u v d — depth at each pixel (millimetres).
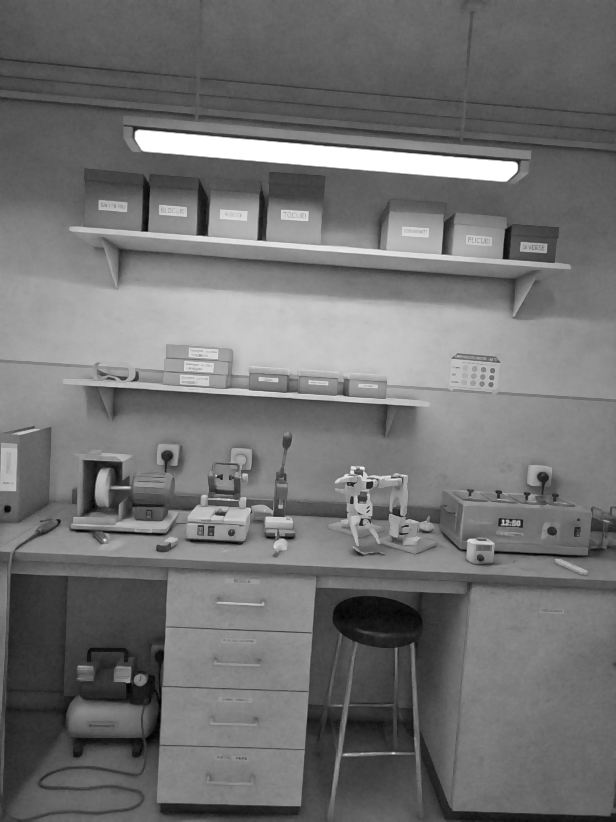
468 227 2012
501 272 2151
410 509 2303
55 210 2166
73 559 1658
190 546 1797
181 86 2144
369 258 2053
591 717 1793
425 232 2007
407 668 2340
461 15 1663
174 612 1706
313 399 2052
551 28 1697
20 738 2130
